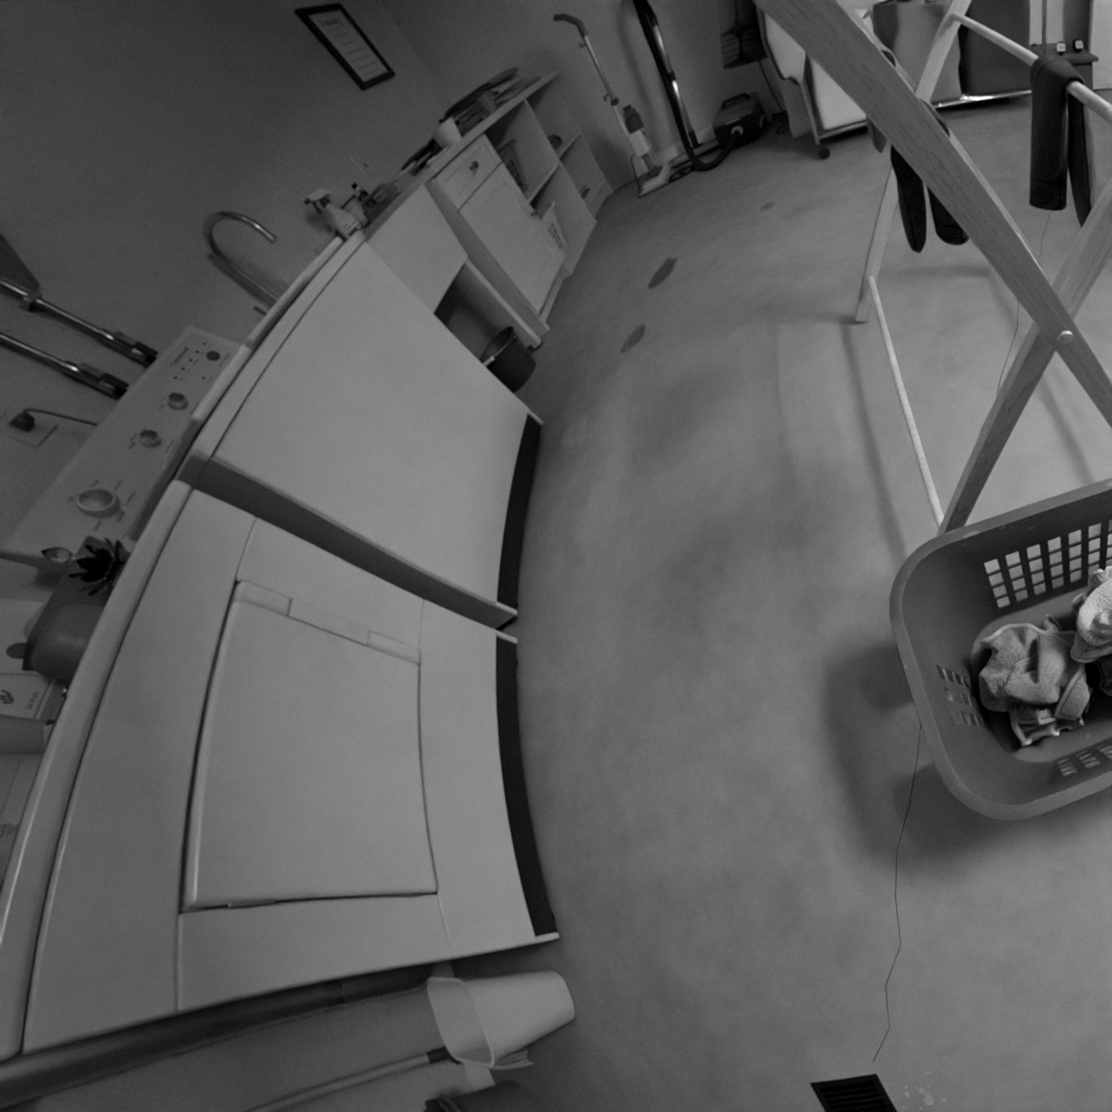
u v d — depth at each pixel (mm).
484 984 389
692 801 787
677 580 923
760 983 690
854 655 895
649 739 816
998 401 578
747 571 937
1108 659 819
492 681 707
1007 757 826
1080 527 772
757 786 808
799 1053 650
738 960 699
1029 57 408
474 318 910
